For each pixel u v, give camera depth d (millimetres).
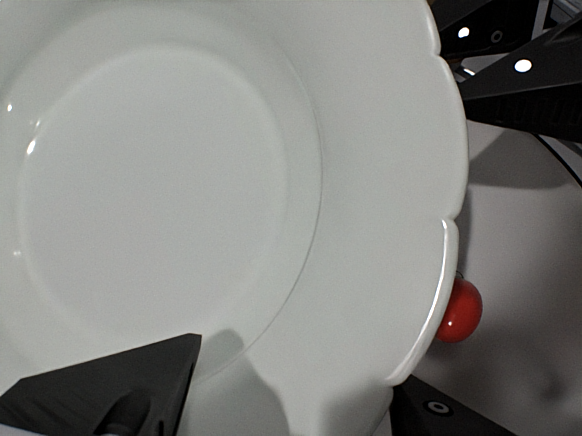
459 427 106
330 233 133
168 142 176
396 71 124
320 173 148
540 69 138
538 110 142
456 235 114
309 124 153
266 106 168
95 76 188
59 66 186
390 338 114
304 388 121
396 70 124
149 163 177
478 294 235
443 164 116
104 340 172
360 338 118
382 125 125
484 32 173
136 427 85
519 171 249
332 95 136
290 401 121
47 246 184
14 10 169
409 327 113
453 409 116
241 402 128
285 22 145
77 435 73
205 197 170
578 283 227
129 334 170
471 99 146
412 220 118
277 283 152
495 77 145
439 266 113
